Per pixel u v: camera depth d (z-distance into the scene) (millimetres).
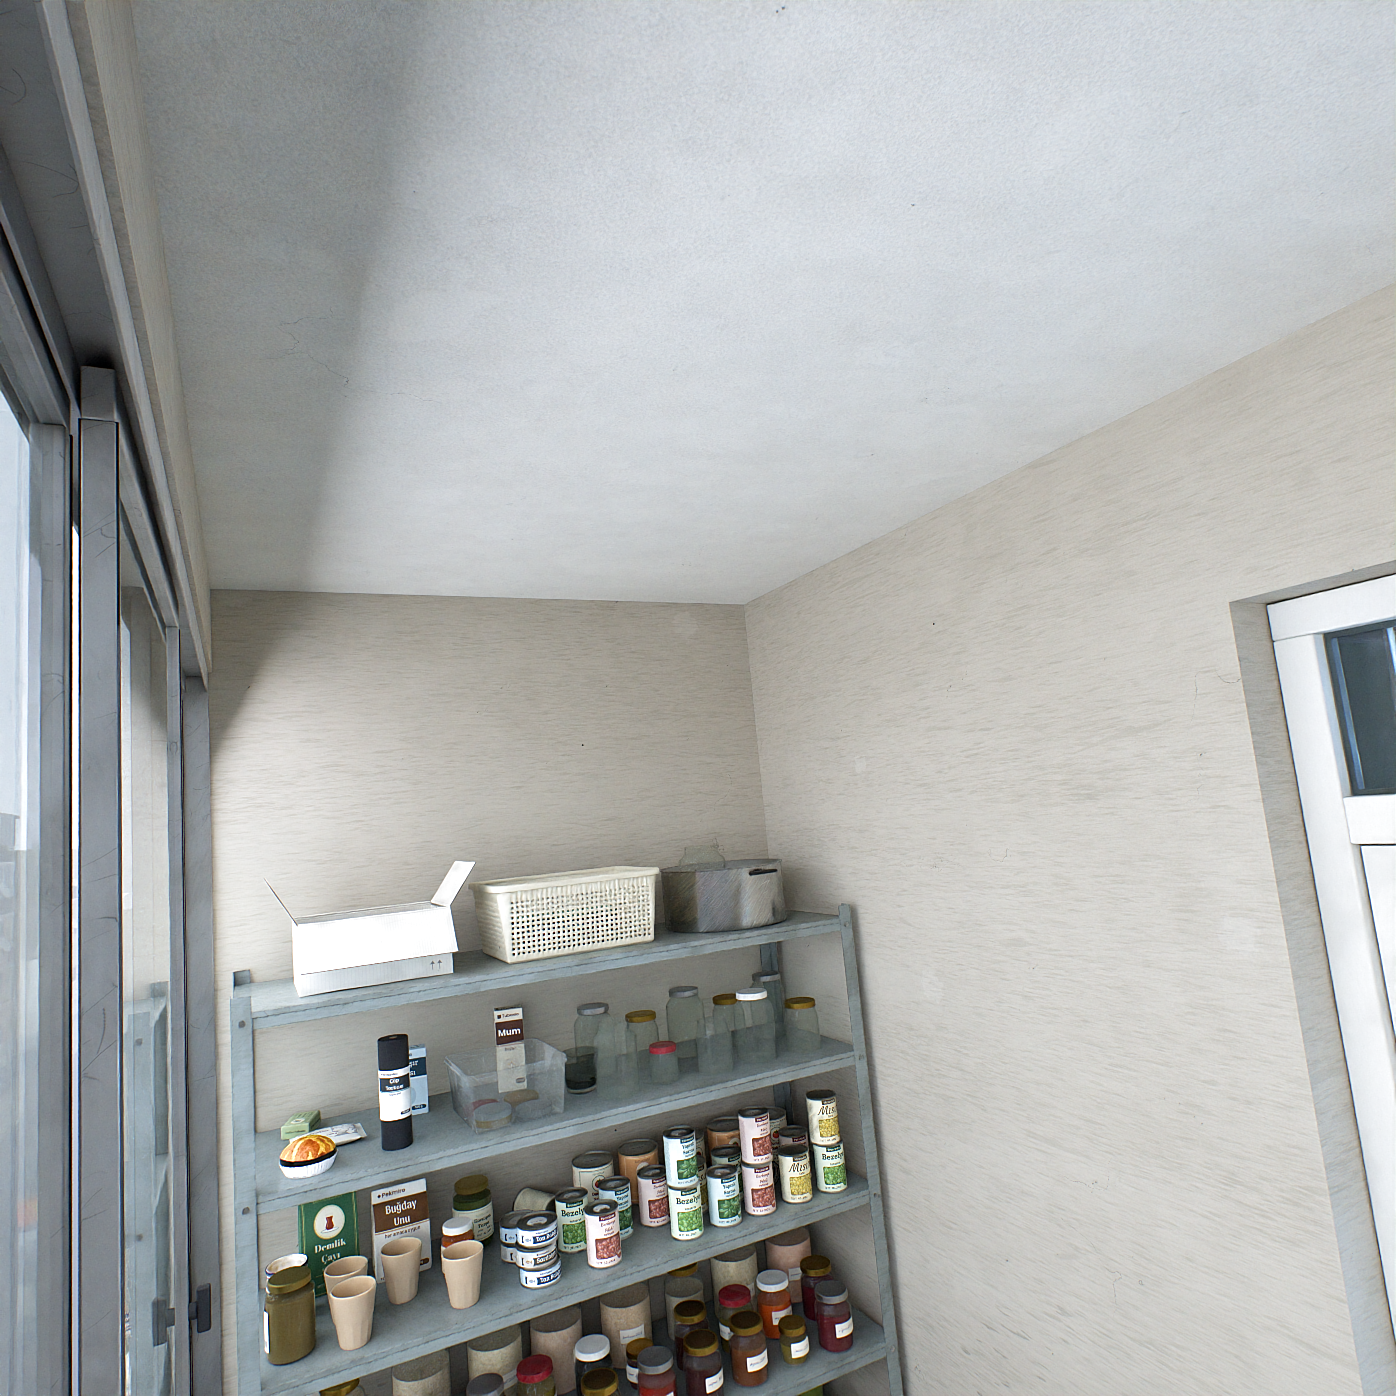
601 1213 1923
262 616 2177
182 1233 1278
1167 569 1517
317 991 1803
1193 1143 1497
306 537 1839
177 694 1380
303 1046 2074
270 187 857
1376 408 1234
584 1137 2325
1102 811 1642
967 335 1254
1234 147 919
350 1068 2110
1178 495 1497
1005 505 1834
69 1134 673
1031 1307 1818
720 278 1068
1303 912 1387
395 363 1195
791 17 722
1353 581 1344
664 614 2666
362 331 1113
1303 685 1413
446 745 2324
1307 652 1406
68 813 700
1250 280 1176
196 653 1670
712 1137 2346
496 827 2349
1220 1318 1462
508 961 1970
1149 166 937
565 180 882
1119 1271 1631
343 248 954
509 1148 1833
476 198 897
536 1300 1811
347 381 1231
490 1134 1850
